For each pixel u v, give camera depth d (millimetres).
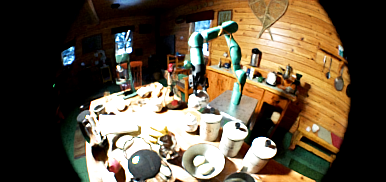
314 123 1264
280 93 1298
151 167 239
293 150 1330
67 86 2241
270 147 368
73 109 1739
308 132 1111
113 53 3627
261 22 1589
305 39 1128
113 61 3759
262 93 1525
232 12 1931
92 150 386
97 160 347
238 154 519
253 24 1739
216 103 1040
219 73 2069
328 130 1025
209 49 2734
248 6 1639
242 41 2044
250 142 1614
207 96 574
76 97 2301
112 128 477
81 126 322
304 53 1229
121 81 868
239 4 1748
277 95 1357
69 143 859
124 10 2500
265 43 1713
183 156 430
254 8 1565
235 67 915
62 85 1956
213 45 2625
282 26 1353
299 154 1220
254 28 1757
